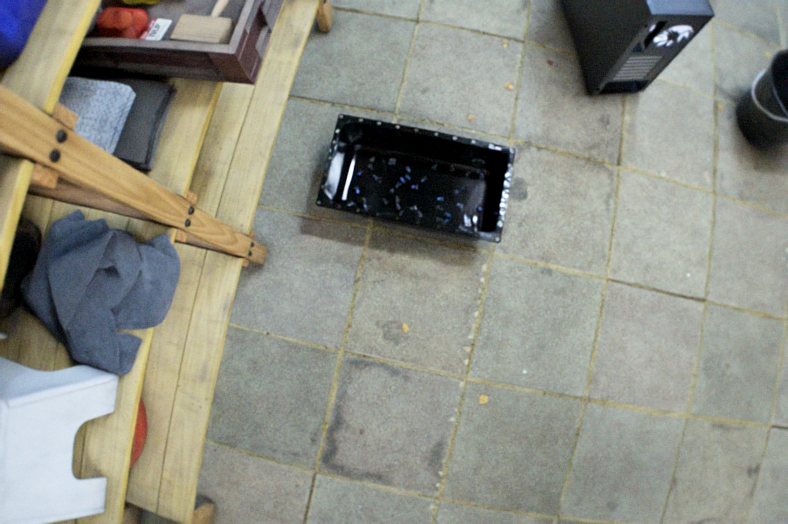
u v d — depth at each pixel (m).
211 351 1.148
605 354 1.305
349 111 1.429
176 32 0.783
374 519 1.256
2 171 0.432
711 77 1.423
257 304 1.353
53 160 0.472
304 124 1.427
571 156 1.391
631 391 1.286
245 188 1.205
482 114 1.417
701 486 1.232
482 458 1.275
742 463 1.235
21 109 0.405
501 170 1.289
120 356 0.773
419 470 1.275
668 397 1.279
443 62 1.446
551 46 1.447
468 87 1.431
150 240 0.798
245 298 1.356
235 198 1.202
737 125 1.396
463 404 1.299
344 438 1.293
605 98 1.417
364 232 1.373
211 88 0.846
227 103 1.242
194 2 0.862
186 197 0.836
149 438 1.119
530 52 1.444
